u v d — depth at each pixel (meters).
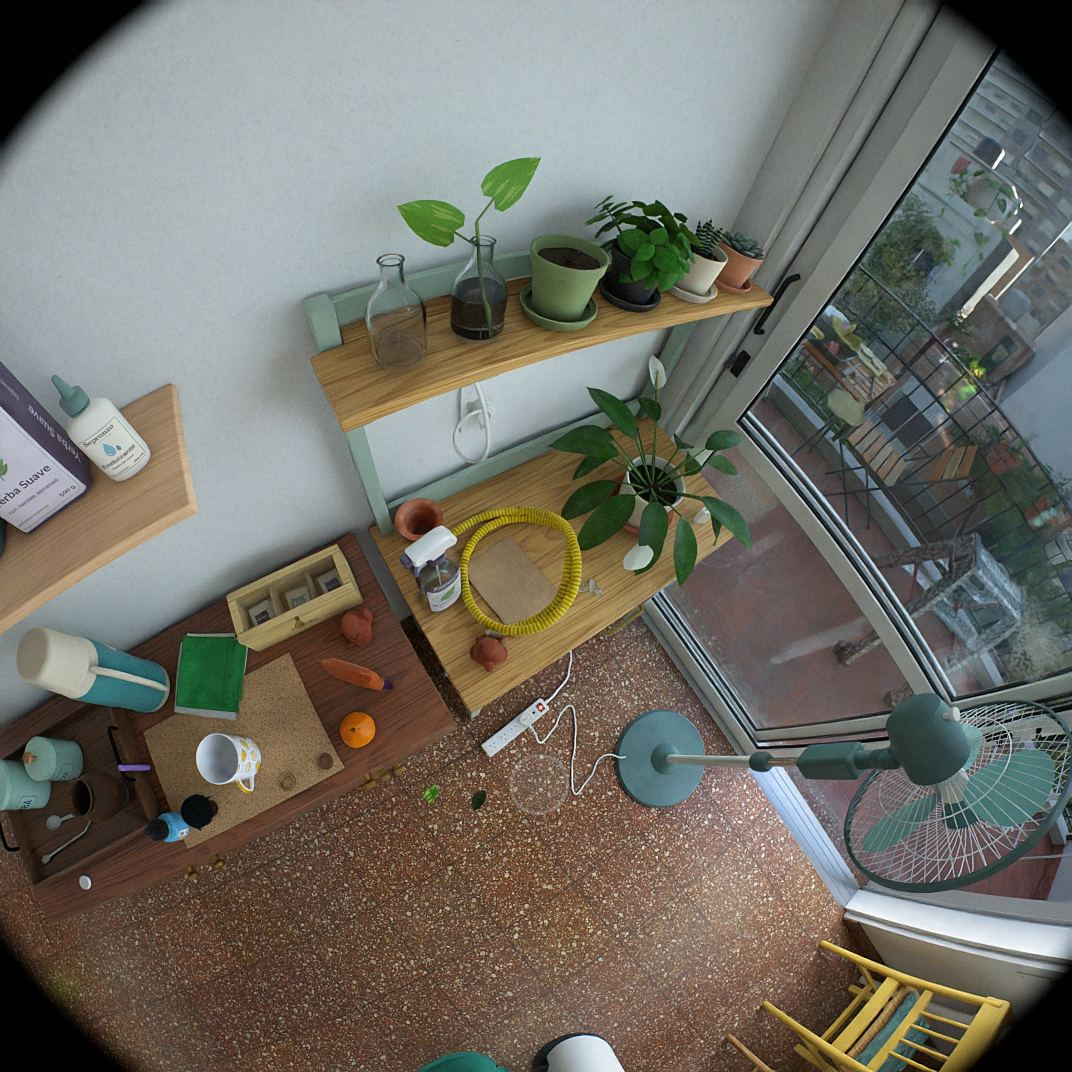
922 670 0.741
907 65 0.284
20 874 0.708
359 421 0.386
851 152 0.435
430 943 1.061
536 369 0.745
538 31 0.246
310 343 0.438
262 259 0.319
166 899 0.904
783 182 0.526
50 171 0.129
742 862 1.325
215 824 0.519
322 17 0.163
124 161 0.166
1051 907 0.545
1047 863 1.357
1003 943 0.579
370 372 0.404
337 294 0.407
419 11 0.192
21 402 0.194
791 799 1.456
